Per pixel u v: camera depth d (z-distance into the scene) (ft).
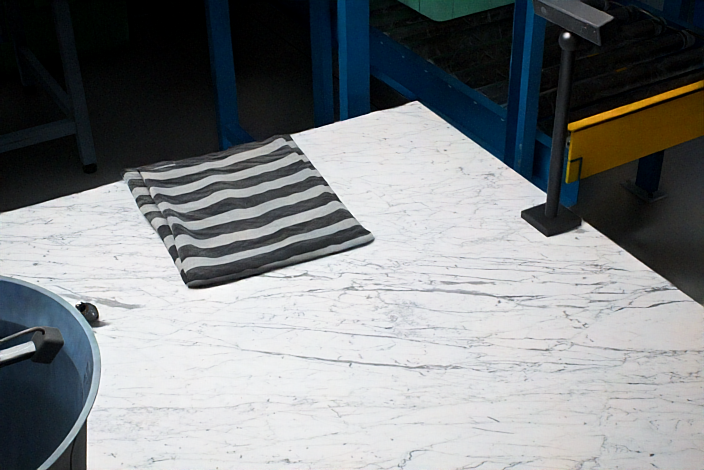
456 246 4.431
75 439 2.478
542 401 3.621
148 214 4.593
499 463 3.377
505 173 4.946
